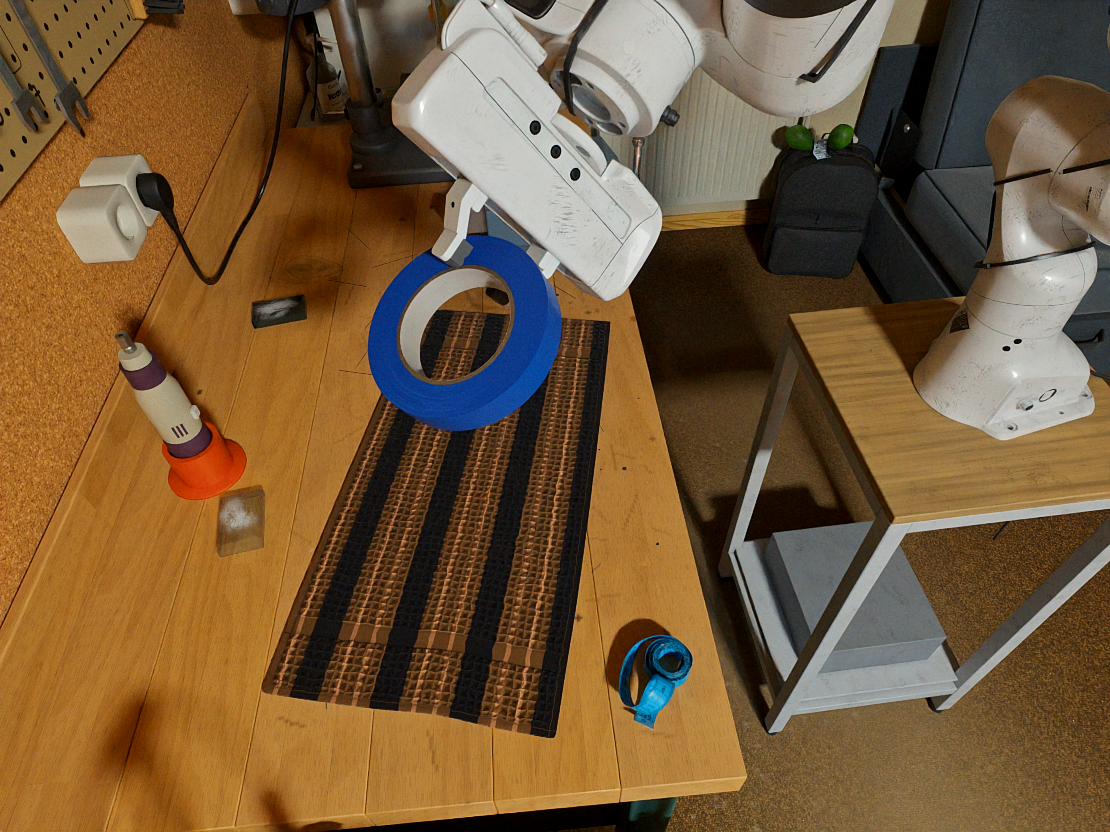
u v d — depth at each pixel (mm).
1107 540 968
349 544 720
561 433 808
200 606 684
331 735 600
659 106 442
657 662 616
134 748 598
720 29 429
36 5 687
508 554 706
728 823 1338
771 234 2338
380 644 648
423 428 821
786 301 2335
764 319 2280
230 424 840
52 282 717
